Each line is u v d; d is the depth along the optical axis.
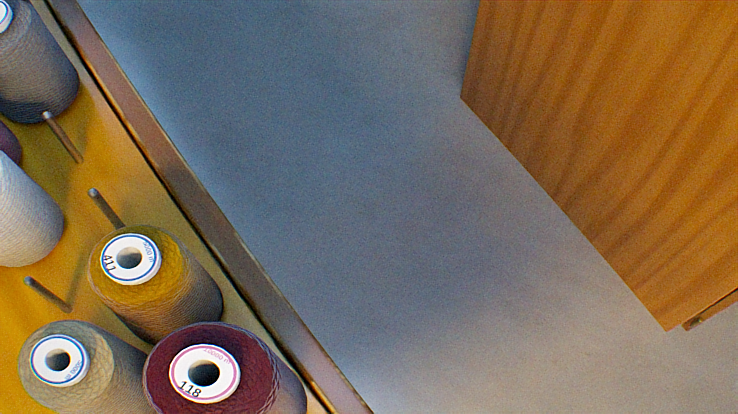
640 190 1.126
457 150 1.446
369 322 1.320
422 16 1.565
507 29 1.182
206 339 0.391
